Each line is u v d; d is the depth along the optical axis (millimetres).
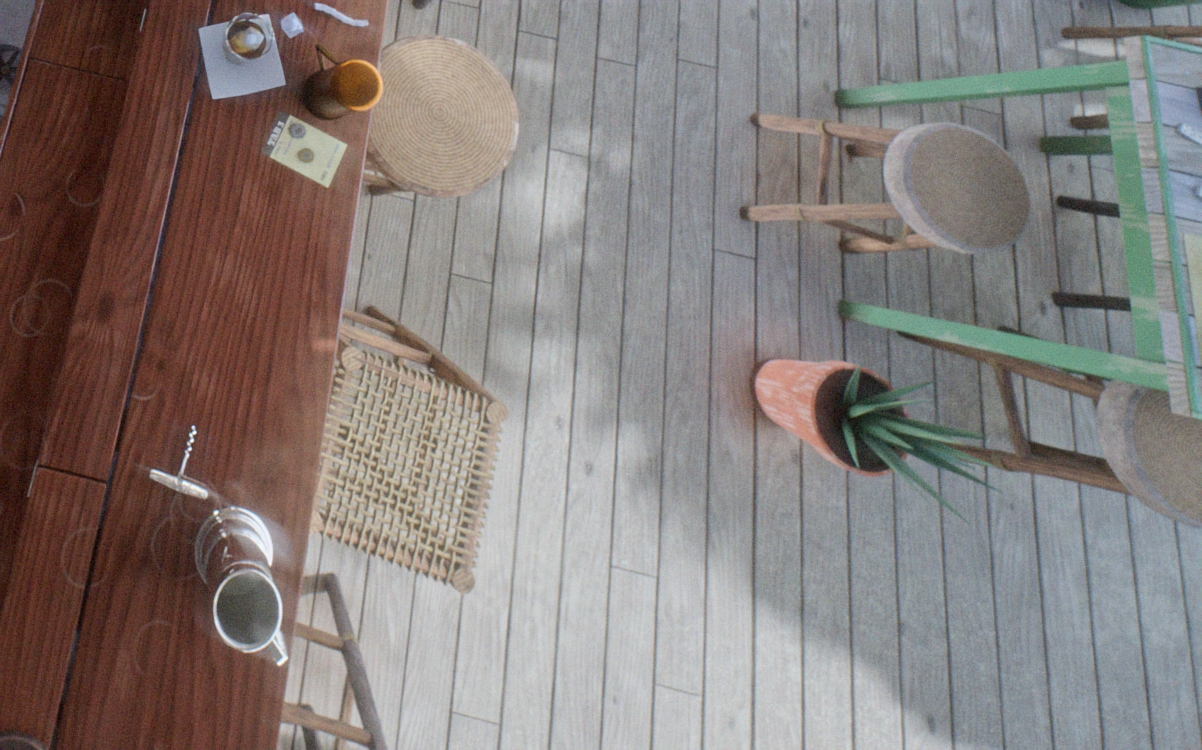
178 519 907
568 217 2126
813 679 1844
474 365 2020
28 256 1022
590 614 1873
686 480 1955
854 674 1848
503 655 1847
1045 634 1880
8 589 886
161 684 863
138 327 964
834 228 2131
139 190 1009
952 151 1738
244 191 1011
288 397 945
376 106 1403
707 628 1869
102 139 1065
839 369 1809
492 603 1876
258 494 916
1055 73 1690
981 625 1880
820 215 1919
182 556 897
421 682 1830
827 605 1886
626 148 2181
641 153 2177
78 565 893
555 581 1890
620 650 1854
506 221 2121
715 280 2088
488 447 1259
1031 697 1842
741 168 2171
